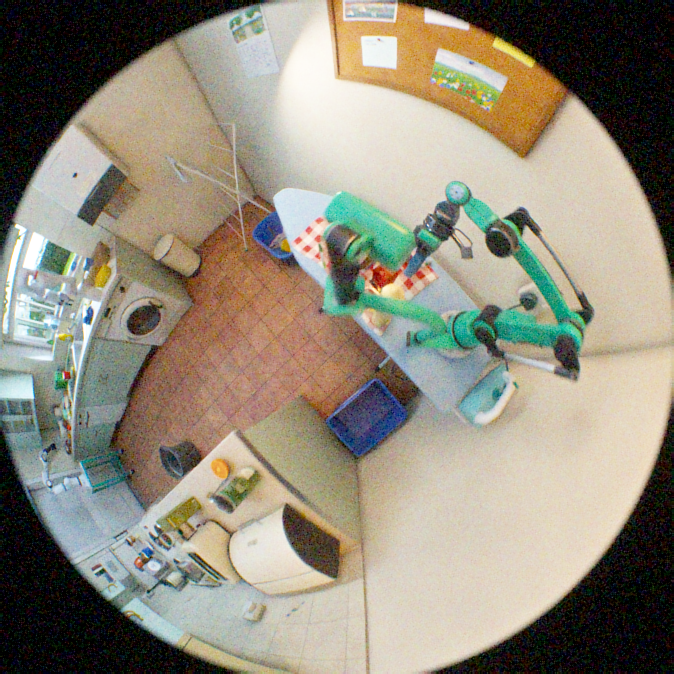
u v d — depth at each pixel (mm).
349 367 1419
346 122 382
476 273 545
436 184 402
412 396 1363
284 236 1506
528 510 166
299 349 1458
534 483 207
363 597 207
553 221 187
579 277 193
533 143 93
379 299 279
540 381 414
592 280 157
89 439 910
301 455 739
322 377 1423
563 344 157
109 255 715
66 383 645
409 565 262
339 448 1143
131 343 1154
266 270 1555
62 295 383
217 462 482
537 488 189
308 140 565
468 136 203
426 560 248
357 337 1440
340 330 1454
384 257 165
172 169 792
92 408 898
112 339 937
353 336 1443
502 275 447
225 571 287
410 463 729
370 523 537
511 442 375
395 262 163
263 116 514
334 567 318
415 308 274
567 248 190
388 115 283
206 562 284
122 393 1303
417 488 555
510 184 224
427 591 150
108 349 919
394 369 1395
